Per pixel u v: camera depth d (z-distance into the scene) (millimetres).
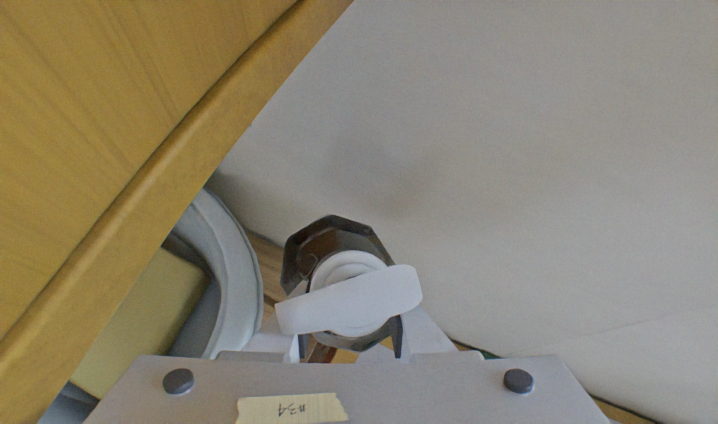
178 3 62
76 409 348
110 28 51
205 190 339
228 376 68
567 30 122
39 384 60
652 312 254
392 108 196
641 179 161
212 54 78
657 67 117
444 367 73
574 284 269
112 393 61
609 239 207
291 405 62
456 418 60
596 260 231
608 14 111
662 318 256
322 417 59
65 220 57
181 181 82
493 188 216
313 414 60
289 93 220
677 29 105
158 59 63
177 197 83
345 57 178
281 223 426
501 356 539
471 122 180
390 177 252
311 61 190
